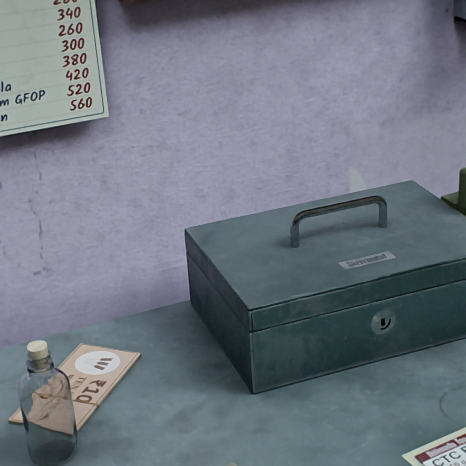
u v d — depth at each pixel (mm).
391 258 885
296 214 905
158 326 973
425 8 1038
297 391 863
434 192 1137
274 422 826
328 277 861
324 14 995
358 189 1093
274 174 1046
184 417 840
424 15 1040
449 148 1121
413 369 883
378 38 1030
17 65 882
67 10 880
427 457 774
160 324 976
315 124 1041
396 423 816
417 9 1034
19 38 874
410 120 1085
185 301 1014
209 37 958
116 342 951
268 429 818
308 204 998
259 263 892
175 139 986
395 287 869
